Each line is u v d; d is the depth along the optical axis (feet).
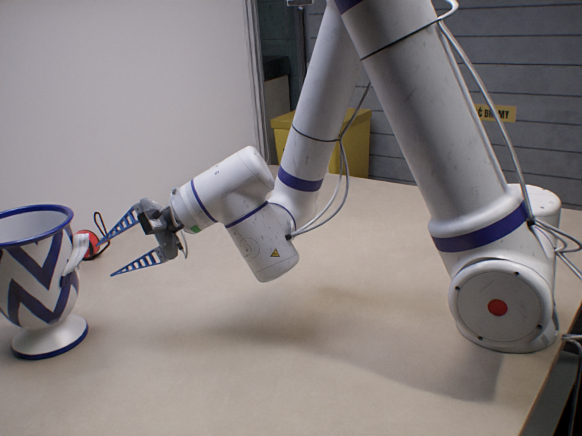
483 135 2.932
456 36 10.650
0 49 4.739
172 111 6.350
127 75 5.790
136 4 5.730
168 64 6.190
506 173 10.829
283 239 3.728
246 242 3.678
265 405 3.385
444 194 2.956
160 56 6.085
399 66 2.803
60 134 5.307
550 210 3.379
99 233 5.848
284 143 11.535
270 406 3.373
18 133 4.985
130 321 4.361
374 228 5.571
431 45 2.784
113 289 4.850
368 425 3.171
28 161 5.102
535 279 2.851
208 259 5.234
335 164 11.002
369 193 6.452
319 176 3.920
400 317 4.122
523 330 2.967
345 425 3.184
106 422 3.358
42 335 4.028
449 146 2.862
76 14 5.229
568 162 10.110
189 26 6.336
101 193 5.783
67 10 5.153
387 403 3.319
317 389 3.479
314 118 3.668
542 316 2.895
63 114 5.297
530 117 10.221
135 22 5.758
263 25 13.520
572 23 9.474
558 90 9.797
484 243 2.920
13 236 4.164
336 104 3.620
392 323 4.060
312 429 3.176
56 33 5.106
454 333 3.893
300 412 3.307
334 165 11.020
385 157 12.247
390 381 3.493
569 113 9.822
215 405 3.419
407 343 3.831
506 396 3.294
